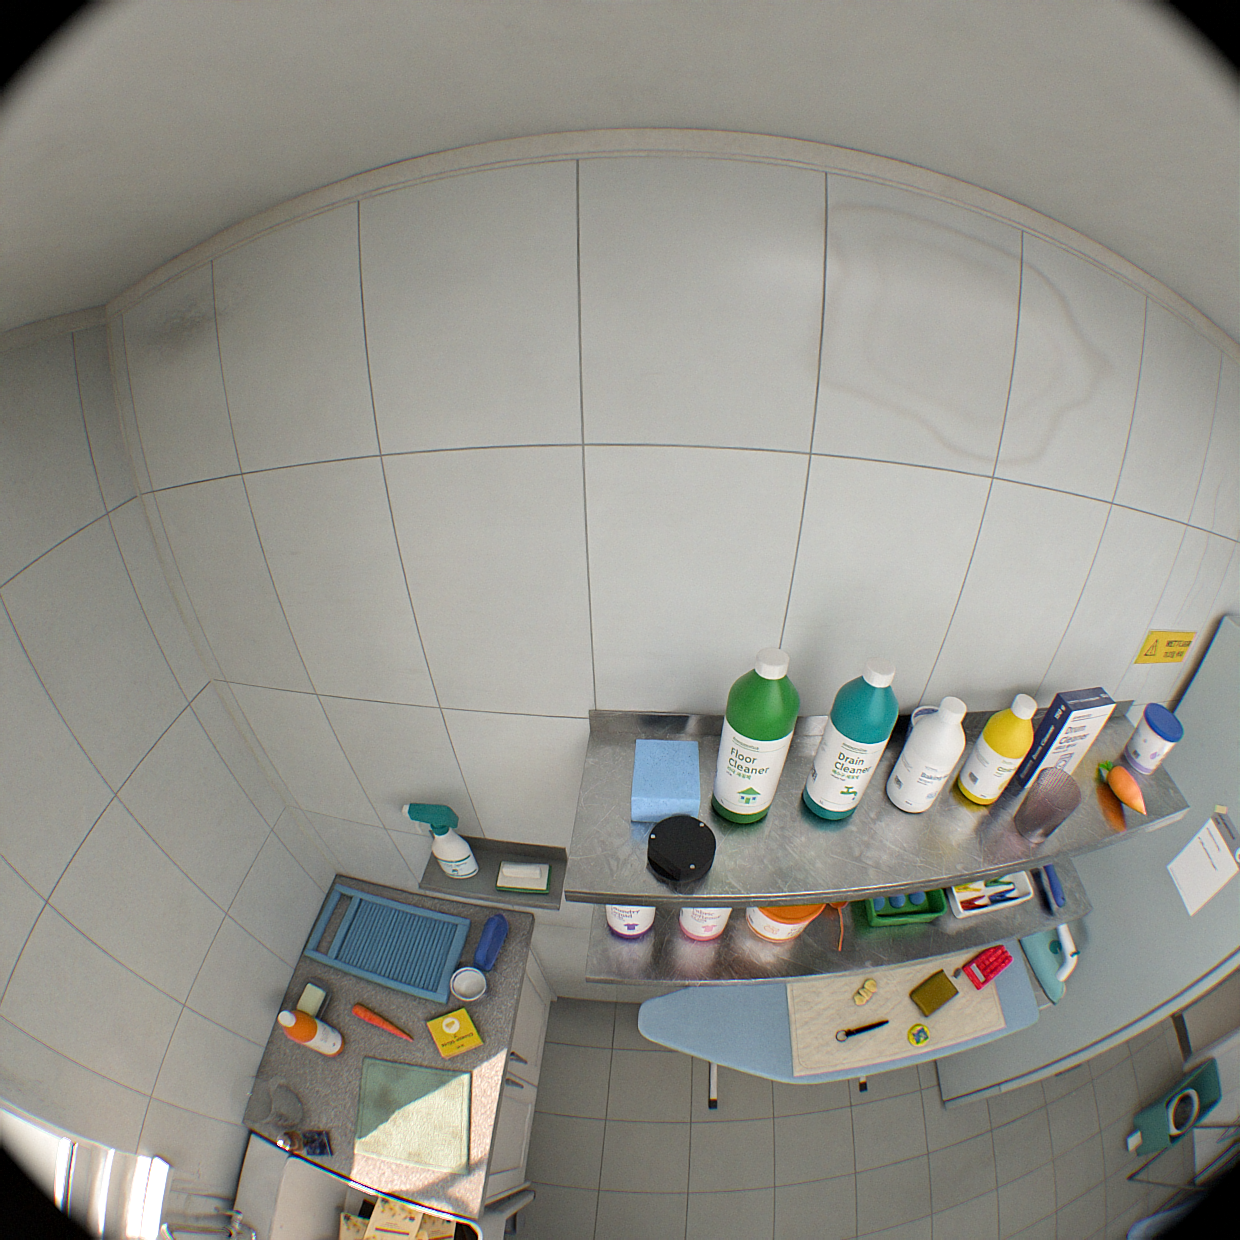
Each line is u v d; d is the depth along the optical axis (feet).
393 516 1.910
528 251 1.360
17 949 0.628
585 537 1.917
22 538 1.091
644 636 2.143
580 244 1.344
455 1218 1.403
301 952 3.061
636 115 0.995
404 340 1.529
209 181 0.741
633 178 1.208
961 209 1.101
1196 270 0.639
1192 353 1.077
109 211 0.539
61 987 0.802
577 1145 3.483
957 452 1.601
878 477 1.695
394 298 1.442
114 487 1.675
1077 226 0.949
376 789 2.942
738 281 1.380
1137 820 1.567
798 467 1.709
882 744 1.683
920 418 1.555
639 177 1.205
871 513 1.773
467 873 2.956
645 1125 3.730
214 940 2.150
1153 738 1.723
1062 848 1.582
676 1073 4.325
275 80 0.426
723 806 1.937
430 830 3.128
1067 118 0.392
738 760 1.762
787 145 1.076
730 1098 3.980
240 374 1.567
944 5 0.239
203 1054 1.599
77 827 1.323
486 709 2.442
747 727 1.667
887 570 1.894
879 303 1.357
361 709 2.536
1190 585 1.712
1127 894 2.149
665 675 2.248
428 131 0.951
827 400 1.568
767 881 1.708
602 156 1.158
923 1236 1.642
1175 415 1.274
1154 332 1.110
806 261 1.316
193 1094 1.306
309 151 0.844
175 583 2.178
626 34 0.553
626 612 2.085
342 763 2.834
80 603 1.508
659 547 1.920
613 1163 3.286
